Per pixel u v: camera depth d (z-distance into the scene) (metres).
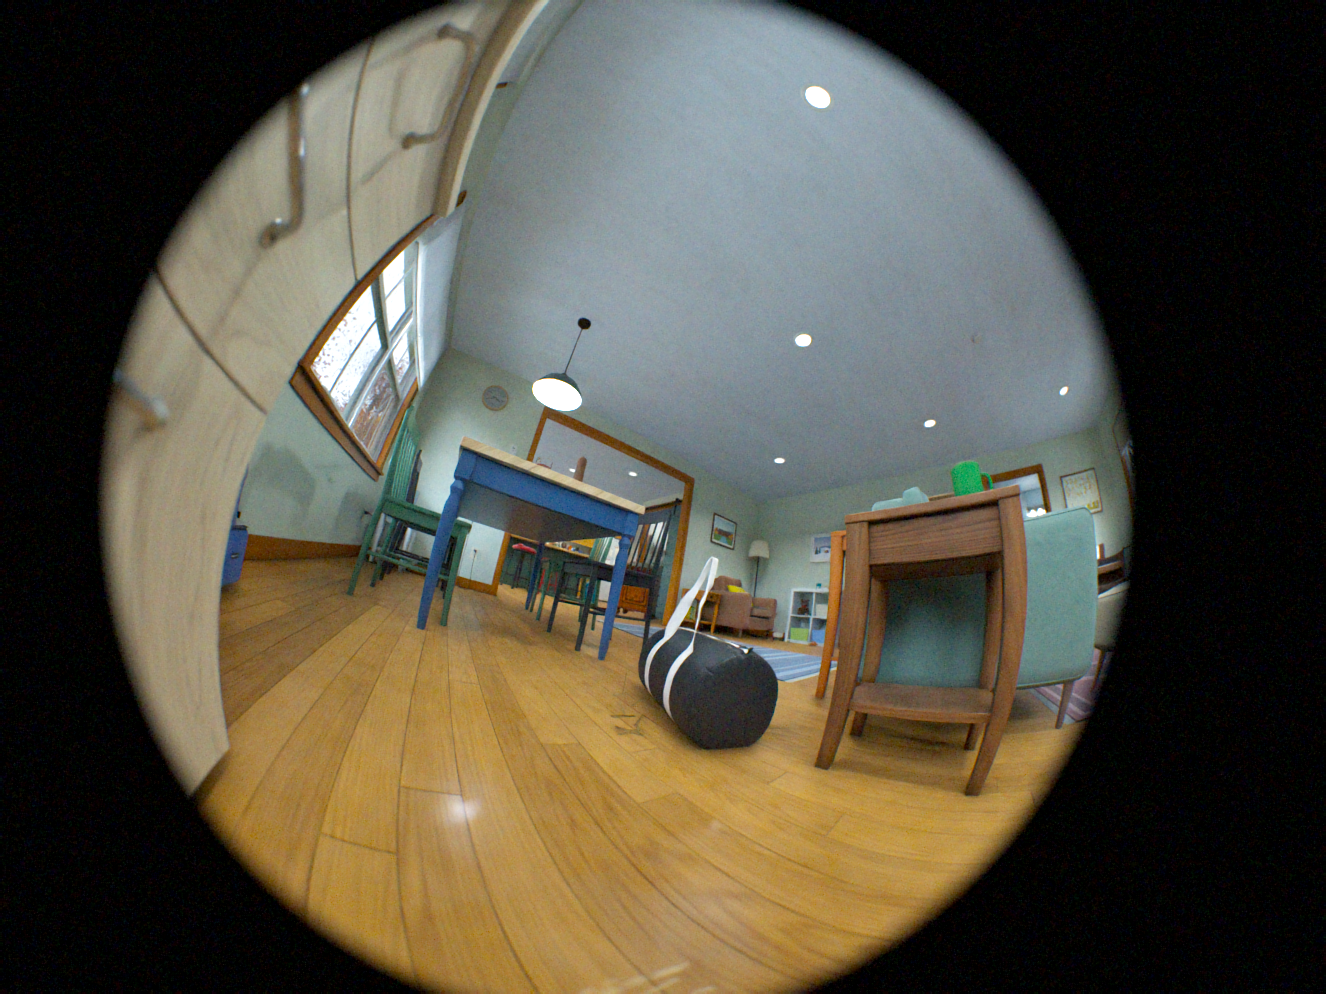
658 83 0.524
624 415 3.717
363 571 1.513
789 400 2.691
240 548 0.362
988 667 0.271
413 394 2.290
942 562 0.376
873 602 0.632
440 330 2.084
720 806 0.308
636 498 6.750
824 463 3.560
